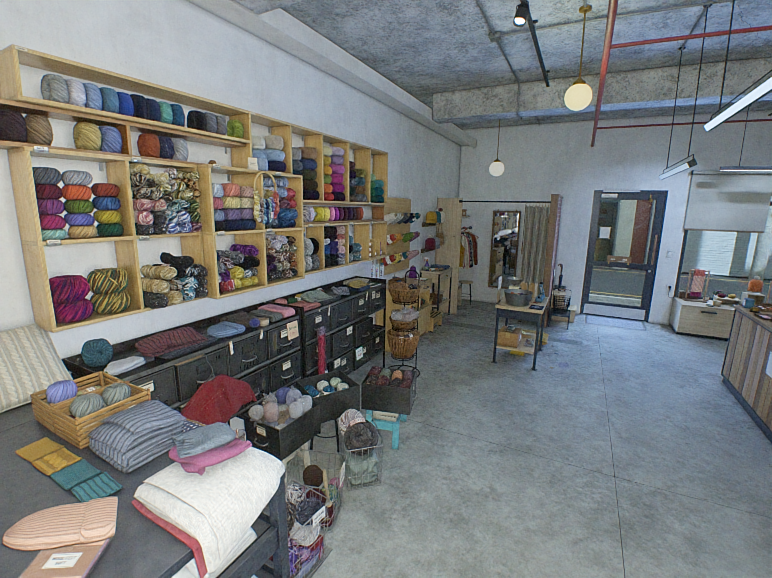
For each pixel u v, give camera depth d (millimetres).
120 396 1448
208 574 1069
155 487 1038
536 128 6737
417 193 5762
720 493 2446
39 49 1663
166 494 1006
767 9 2665
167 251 2345
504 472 2679
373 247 4351
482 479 2607
